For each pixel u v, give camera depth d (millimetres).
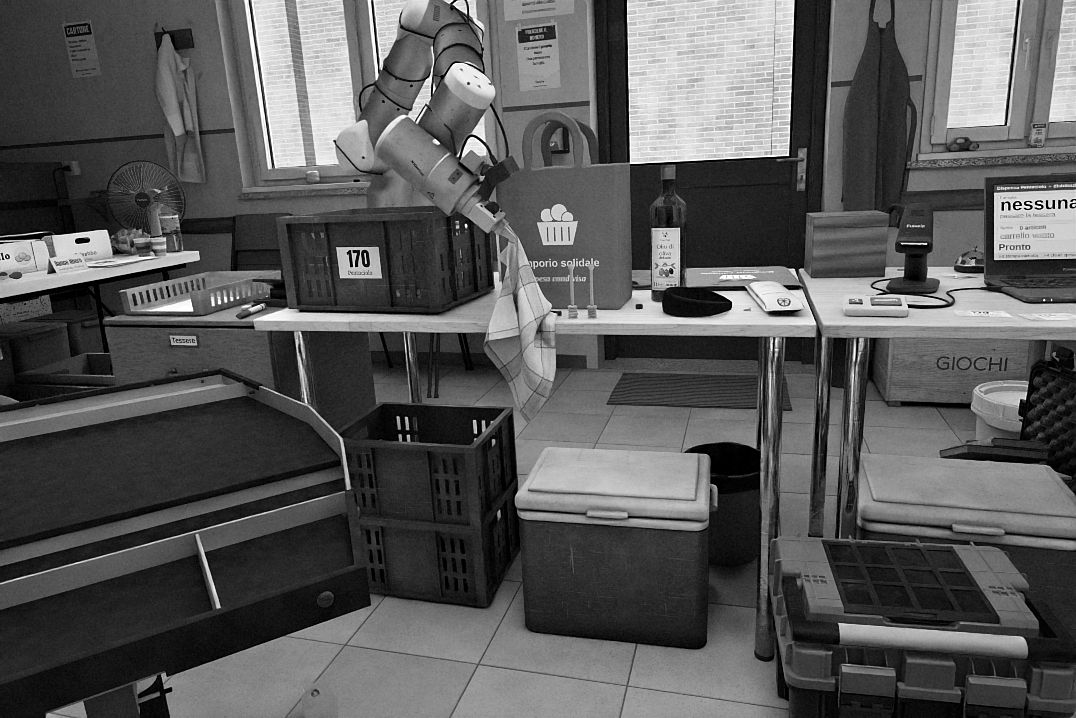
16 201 4148
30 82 4379
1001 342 2883
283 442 959
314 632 1750
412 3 1617
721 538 1915
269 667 1632
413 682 1560
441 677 1571
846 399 1385
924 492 1515
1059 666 1087
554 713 1450
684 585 1578
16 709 479
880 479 1585
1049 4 3007
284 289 1943
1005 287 1488
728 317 1402
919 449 2623
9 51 4362
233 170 4161
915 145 3206
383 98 1778
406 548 1836
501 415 1909
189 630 527
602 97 3683
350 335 2093
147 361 1850
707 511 1525
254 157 4215
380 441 1768
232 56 4061
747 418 3024
